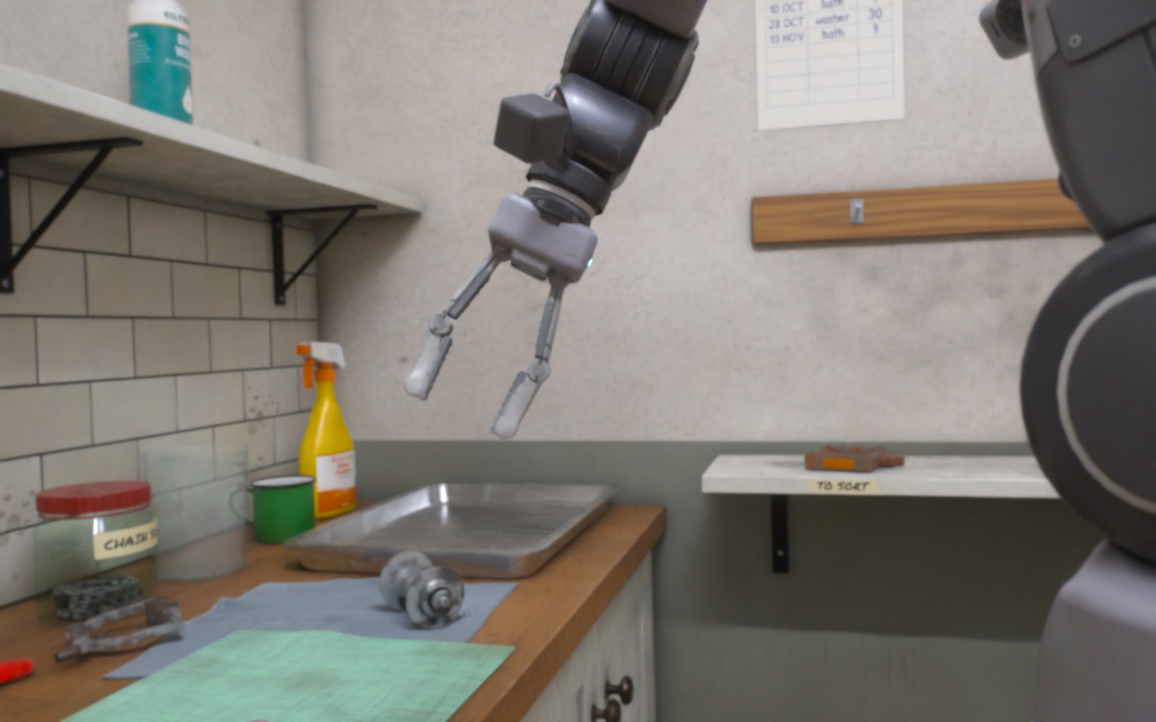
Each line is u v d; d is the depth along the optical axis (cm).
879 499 138.3
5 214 97.7
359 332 158.3
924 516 136.8
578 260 48.1
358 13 156.3
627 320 146.8
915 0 134.8
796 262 140.1
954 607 136.2
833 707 140.9
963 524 135.5
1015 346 133.0
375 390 157.9
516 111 40.8
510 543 120.0
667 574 146.5
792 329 140.6
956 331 134.9
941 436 135.9
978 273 133.9
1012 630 134.3
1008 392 133.5
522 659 78.1
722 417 143.6
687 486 145.3
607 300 147.5
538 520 134.4
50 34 105.7
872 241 137.3
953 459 131.5
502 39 150.3
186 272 126.4
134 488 94.7
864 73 136.6
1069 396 26.5
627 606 125.8
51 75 105.7
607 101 48.4
